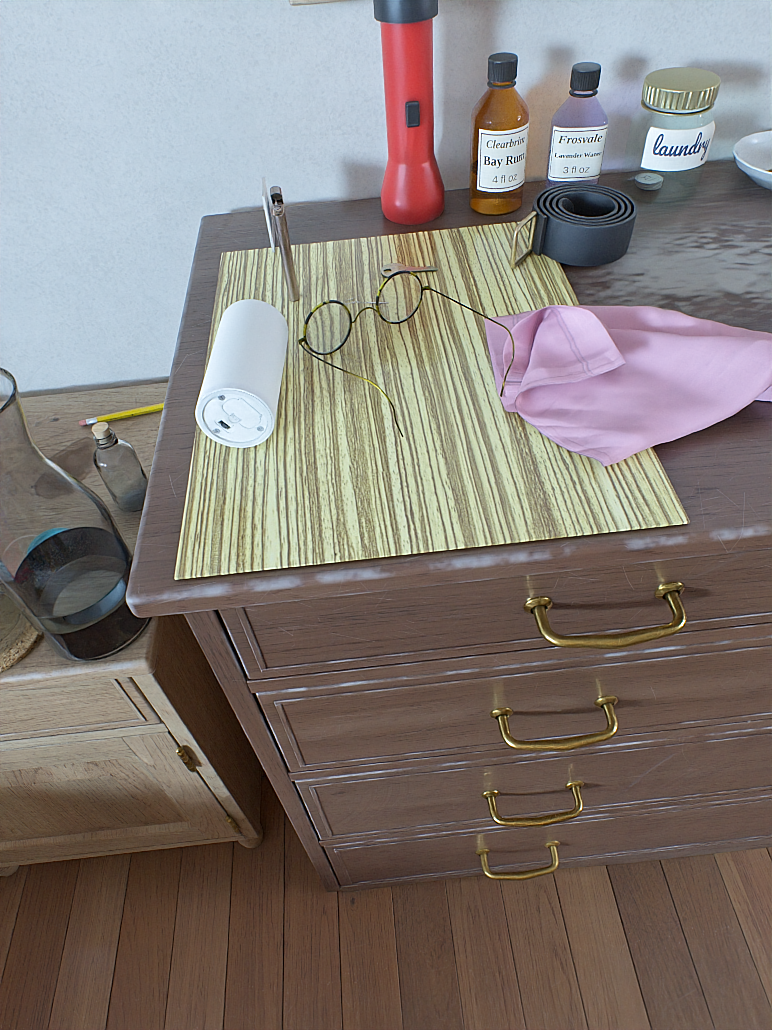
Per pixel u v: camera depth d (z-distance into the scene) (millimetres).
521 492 417
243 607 439
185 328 566
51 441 791
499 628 485
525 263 594
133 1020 968
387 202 654
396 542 398
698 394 449
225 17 605
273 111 663
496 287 571
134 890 1079
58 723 698
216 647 471
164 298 798
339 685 527
